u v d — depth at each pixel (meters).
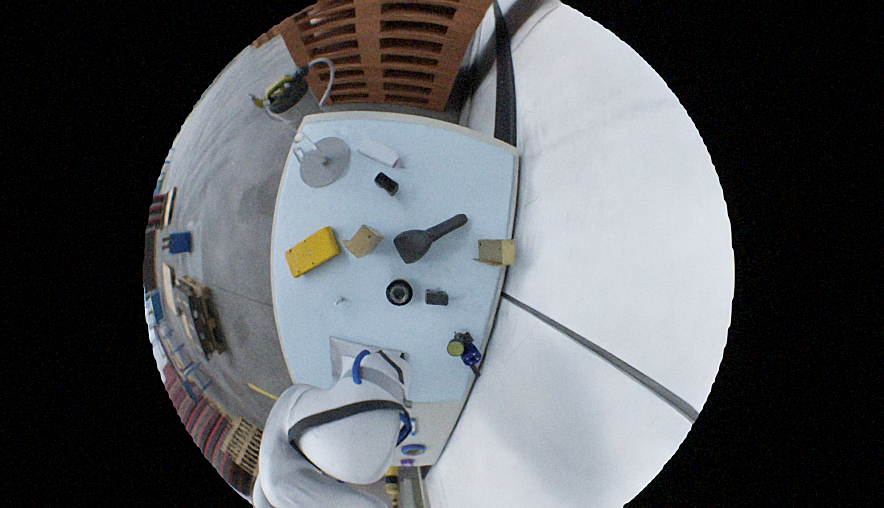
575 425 0.140
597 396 0.131
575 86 0.134
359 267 0.351
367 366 0.148
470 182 0.362
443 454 0.586
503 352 0.401
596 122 0.134
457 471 0.405
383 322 0.385
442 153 0.336
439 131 0.322
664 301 0.073
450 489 0.382
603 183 0.163
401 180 0.333
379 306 0.376
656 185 0.071
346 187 0.311
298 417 0.069
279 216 0.282
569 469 0.093
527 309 0.362
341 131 0.274
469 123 0.922
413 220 0.356
